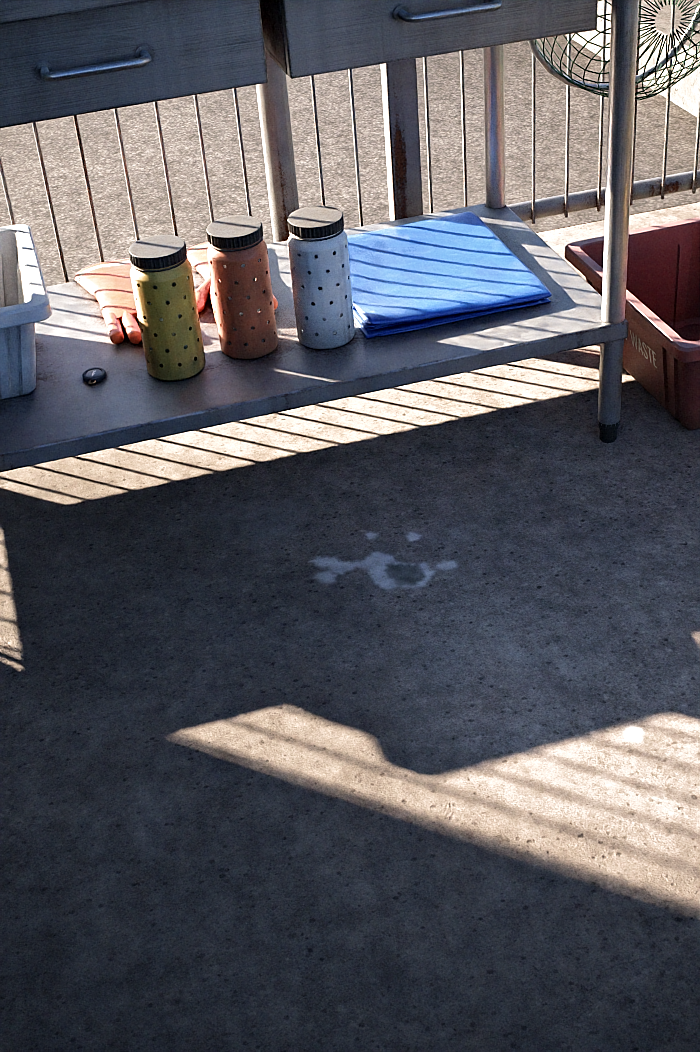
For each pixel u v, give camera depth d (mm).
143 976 1520
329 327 2166
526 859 1617
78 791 1760
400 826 1673
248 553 2154
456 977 1490
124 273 2427
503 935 1531
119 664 1959
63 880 1641
